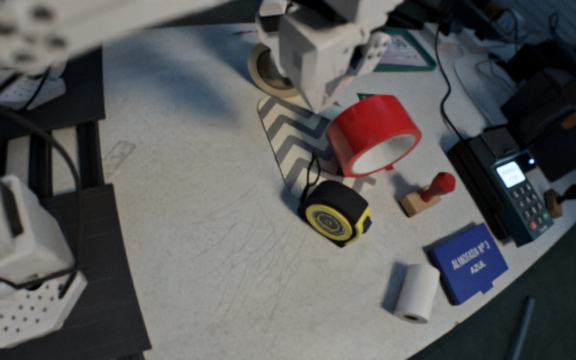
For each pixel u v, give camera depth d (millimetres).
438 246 331
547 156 484
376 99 308
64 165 284
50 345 177
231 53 443
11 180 138
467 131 492
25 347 169
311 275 293
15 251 120
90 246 229
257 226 308
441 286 319
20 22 53
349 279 300
